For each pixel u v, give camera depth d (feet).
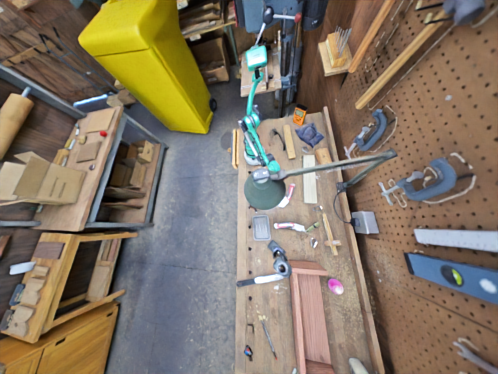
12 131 3.955
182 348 4.843
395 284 1.580
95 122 5.236
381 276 1.760
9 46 8.070
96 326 4.793
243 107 7.416
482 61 0.857
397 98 1.423
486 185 0.866
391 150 1.203
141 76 4.915
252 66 2.105
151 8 3.783
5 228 4.044
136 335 5.324
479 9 0.810
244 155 3.084
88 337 4.576
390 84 1.494
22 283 4.225
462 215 0.982
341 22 2.495
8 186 3.626
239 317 2.352
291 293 2.182
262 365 2.106
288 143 3.016
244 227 2.772
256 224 2.727
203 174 6.763
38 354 3.596
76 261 5.460
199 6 5.977
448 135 1.036
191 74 5.730
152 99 5.954
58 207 4.372
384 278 1.744
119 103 9.892
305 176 2.723
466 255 0.972
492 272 0.791
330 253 2.315
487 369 0.866
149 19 3.781
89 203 4.183
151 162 6.988
